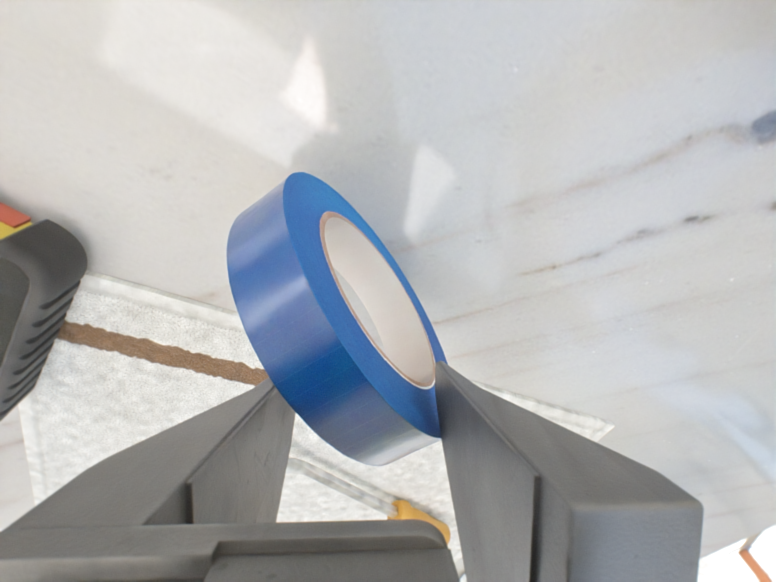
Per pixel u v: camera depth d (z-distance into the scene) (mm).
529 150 177
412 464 307
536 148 176
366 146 172
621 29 152
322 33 148
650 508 51
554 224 199
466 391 96
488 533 78
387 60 154
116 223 186
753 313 241
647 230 204
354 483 318
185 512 56
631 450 320
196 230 190
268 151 171
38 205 179
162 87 155
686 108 170
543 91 163
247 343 227
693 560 52
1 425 262
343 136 169
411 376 160
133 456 63
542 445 68
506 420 79
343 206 166
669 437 312
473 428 87
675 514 51
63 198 178
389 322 187
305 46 150
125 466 60
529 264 212
